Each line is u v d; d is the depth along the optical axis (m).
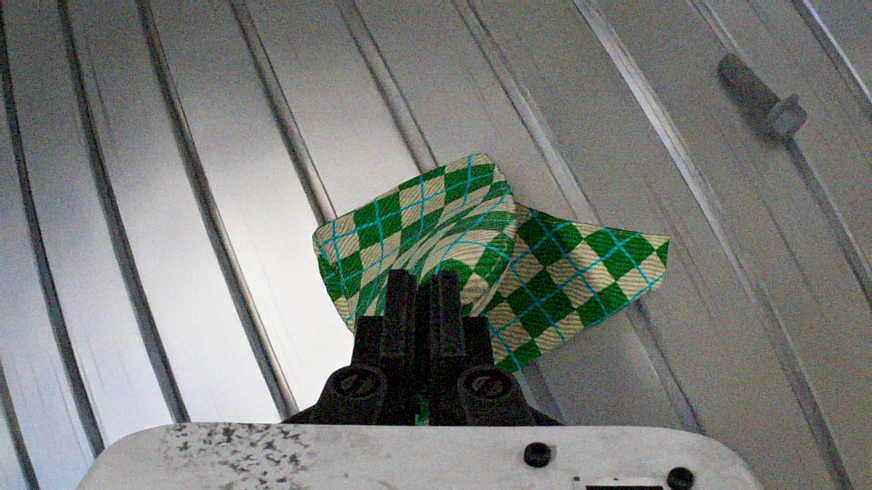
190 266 0.325
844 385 0.268
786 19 0.306
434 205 0.280
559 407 0.288
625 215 0.299
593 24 0.332
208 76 0.345
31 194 0.363
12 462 0.319
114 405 0.316
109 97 0.353
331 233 0.301
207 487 0.076
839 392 0.268
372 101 0.328
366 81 0.330
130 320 0.324
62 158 0.350
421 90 0.325
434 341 0.131
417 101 0.324
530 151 0.311
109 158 0.345
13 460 0.319
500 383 0.121
